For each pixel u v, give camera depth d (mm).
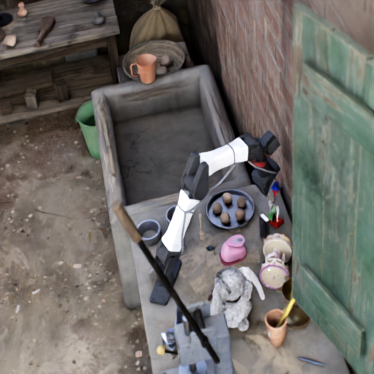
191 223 3025
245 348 2587
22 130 5005
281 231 2944
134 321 3816
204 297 2758
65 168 4692
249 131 3677
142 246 1939
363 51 1634
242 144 2687
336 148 1843
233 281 2522
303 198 2084
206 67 4267
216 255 2892
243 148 2675
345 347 2176
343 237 1964
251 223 2990
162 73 4551
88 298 3951
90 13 4730
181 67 4527
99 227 4301
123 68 4587
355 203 1854
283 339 2595
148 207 3537
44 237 4295
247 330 2638
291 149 2861
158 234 2958
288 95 2766
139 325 3795
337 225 1970
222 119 3928
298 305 2531
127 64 4668
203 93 4163
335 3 2066
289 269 2808
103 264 4105
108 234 4258
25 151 4849
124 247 3615
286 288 2609
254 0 3070
